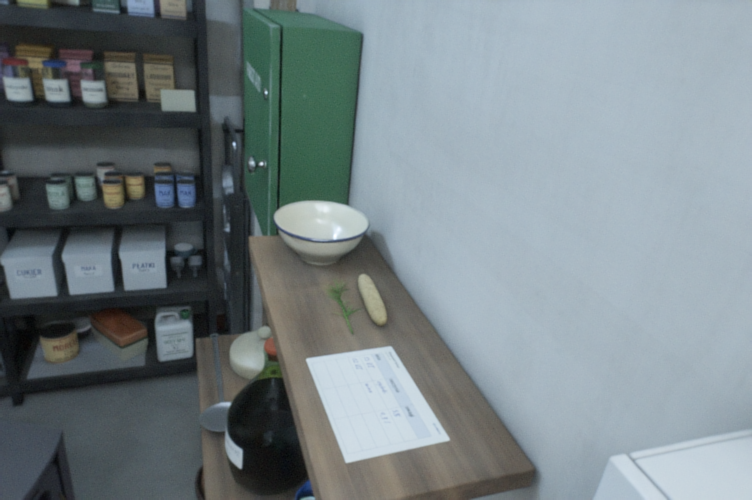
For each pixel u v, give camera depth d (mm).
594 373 427
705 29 325
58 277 2478
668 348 361
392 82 790
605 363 415
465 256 609
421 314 713
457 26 603
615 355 405
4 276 2544
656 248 365
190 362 2756
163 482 2267
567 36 437
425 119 691
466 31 585
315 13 1190
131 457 2365
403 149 763
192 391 2756
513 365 532
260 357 1425
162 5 2066
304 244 761
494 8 533
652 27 360
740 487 257
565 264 452
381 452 498
